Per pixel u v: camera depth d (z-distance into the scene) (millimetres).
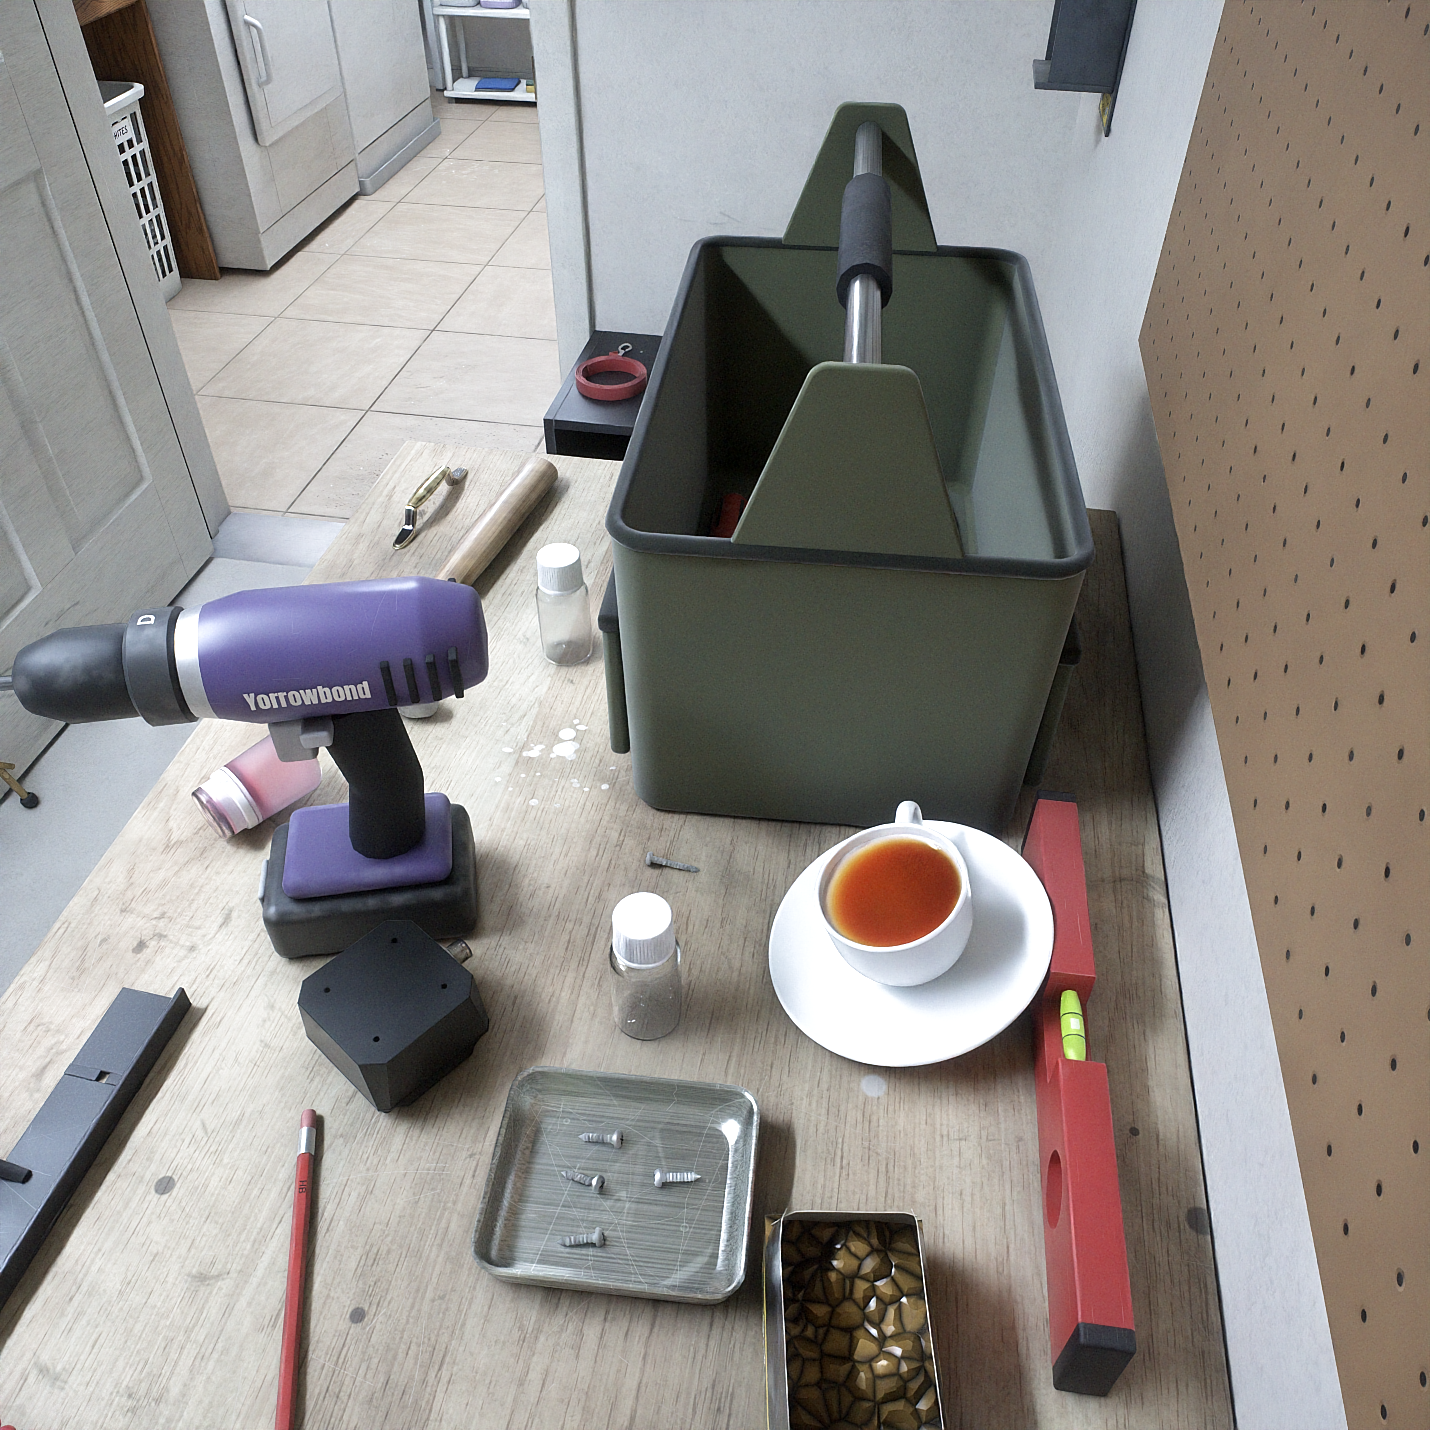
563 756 759
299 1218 530
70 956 642
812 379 515
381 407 2883
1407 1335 307
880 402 519
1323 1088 380
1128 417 986
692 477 889
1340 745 401
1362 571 401
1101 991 630
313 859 619
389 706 544
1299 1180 451
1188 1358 495
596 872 688
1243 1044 531
